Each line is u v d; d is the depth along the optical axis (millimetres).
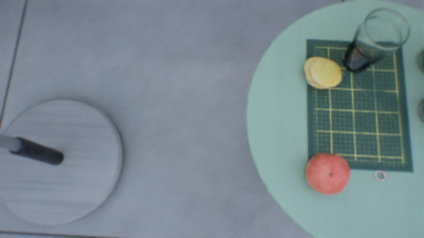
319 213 717
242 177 1448
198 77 1562
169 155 1473
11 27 1628
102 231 1396
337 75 761
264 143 755
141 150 1479
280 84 789
